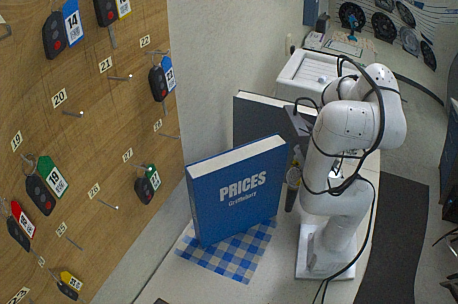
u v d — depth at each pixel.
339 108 0.433
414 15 2.559
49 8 0.226
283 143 0.695
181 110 0.670
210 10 0.659
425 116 2.932
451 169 1.525
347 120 0.423
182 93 0.653
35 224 0.303
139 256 0.643
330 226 0.643
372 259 1.582
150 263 0.704
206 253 0.775
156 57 0.500
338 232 0.621
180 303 0.648
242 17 0.851
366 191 0.552
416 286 1.185
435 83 3.165
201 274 0.722
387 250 1.609
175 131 0.637
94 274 0.457
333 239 0.644
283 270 0.724
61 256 0.363
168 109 0.587
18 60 0.210
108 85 0.409
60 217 0.362
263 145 0.691
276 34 1.263
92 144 0.408
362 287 1.419
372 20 3.184
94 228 0.447
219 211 0.716
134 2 0.397
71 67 0.328
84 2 0.299
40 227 0.315
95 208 0.443
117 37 0.393
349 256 0.641
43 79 0.284
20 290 0.232
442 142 2.508
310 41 1.885
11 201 0.223
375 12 3.225
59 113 0.330
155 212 0.640
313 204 0.549
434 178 2.080
